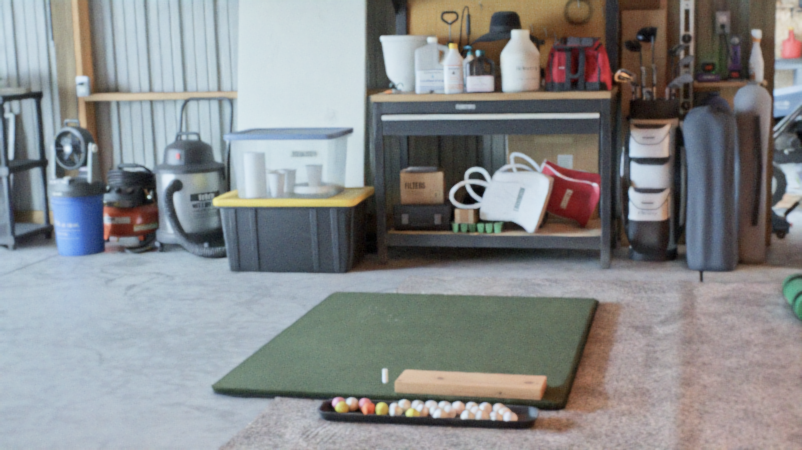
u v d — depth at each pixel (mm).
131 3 7241
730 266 5821
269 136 6023
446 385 3891
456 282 5731
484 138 6868
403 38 6256
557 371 4123
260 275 6070
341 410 3782
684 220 6218
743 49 6448
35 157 7575
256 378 4145
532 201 6065
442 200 6262
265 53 6758
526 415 3739
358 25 6627
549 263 6162
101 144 7455
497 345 4482
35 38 7432
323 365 4283
